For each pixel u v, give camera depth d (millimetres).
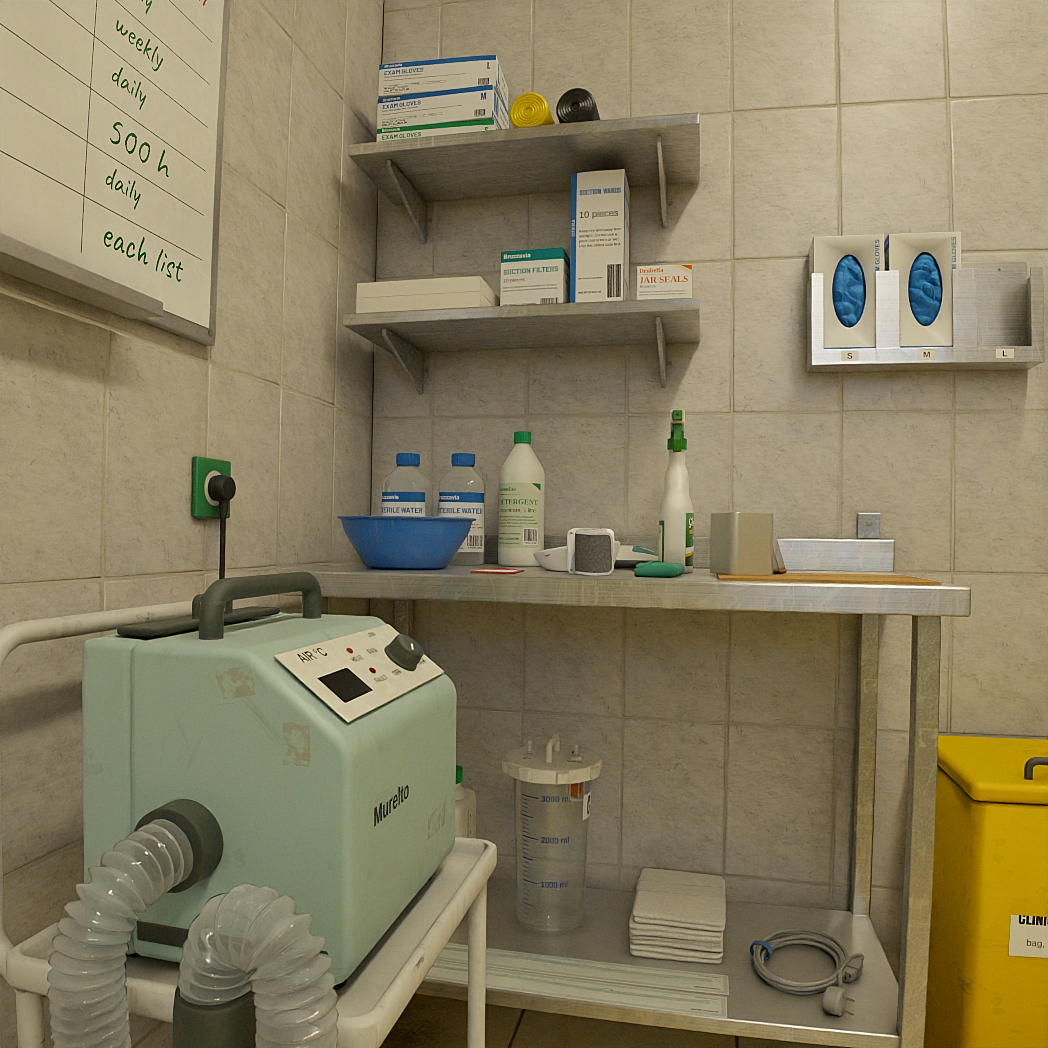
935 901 1314
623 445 1596
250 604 1252
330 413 1515
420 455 1685
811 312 1451
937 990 1285
